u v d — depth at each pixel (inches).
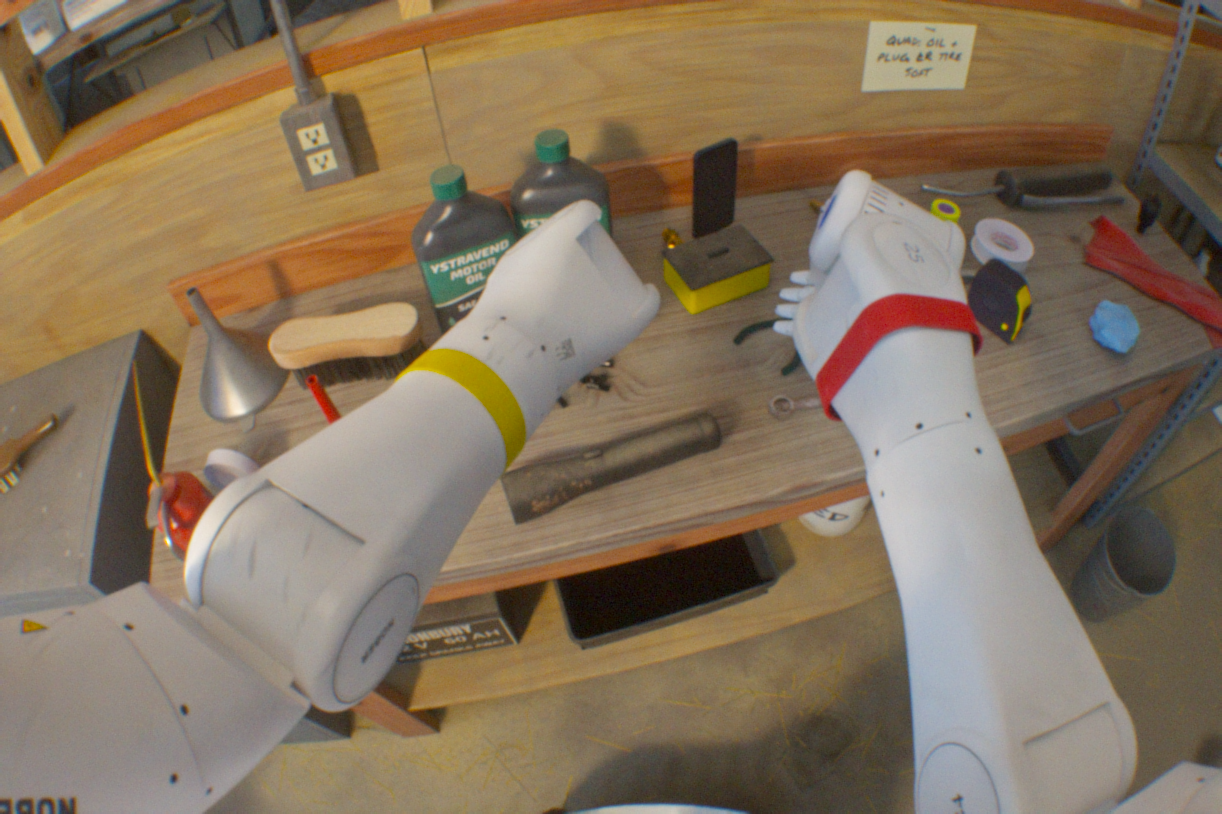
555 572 32.77
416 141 33.03
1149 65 36.94
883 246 15.04
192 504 24.90
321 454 12.20
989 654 10.30
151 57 91.64
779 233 38.03
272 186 32.29
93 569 25.96
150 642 7.21
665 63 32.97
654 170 37.22
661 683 57.15
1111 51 35.77
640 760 52.92
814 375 16.78
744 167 38.37
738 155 37.61
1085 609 55.17
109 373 33.72
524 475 26.95
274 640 9.95
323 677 9.82
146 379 35.78
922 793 10.88
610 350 18.46
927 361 13.81
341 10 81.46
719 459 29.39
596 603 53.09
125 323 35.31
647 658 50.31
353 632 10.27
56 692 5.18
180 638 7.68
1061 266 36.01
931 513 12.47
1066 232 38.01
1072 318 33.40
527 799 50.97
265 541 10.47
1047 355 31.88
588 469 27.48
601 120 34.90
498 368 15.10
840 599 52.12
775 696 55.68
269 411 32.19
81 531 27.01
